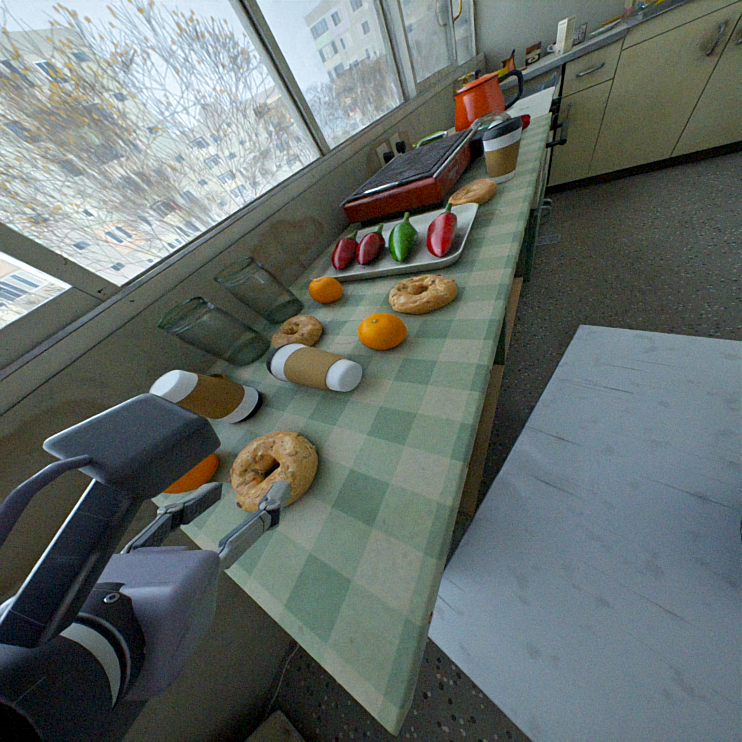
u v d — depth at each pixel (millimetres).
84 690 54
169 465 62
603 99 1419
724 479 254
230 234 464
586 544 259
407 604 151
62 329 317
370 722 606
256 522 130
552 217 1745
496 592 260
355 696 135
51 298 307
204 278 431
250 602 611
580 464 305
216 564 92
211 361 459
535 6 1435
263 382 358
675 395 315
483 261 357
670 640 207
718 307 945
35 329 299
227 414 288
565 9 1416
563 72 1618
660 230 1303
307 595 172
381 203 568
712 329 902
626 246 1316
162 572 83
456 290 312
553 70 1384
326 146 686
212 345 456
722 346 332
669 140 1489
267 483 217
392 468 209
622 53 1264
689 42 1184
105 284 343
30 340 298
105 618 67
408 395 251
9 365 283
